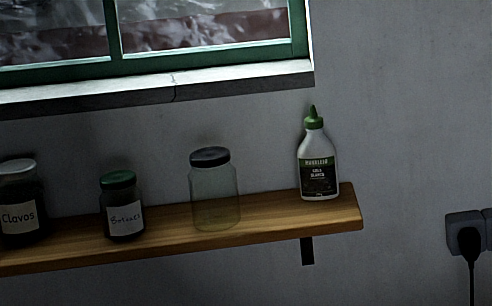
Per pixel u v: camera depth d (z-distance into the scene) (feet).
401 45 5.597
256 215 5.350
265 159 5.613
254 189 5.645
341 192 5.584
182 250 5.099
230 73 5.574
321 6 5.459
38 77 5.564
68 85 5.524
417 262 5.944
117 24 5.579
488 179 5.897
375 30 5.548
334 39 5.517
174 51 5.727
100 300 5.637
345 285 5.894
